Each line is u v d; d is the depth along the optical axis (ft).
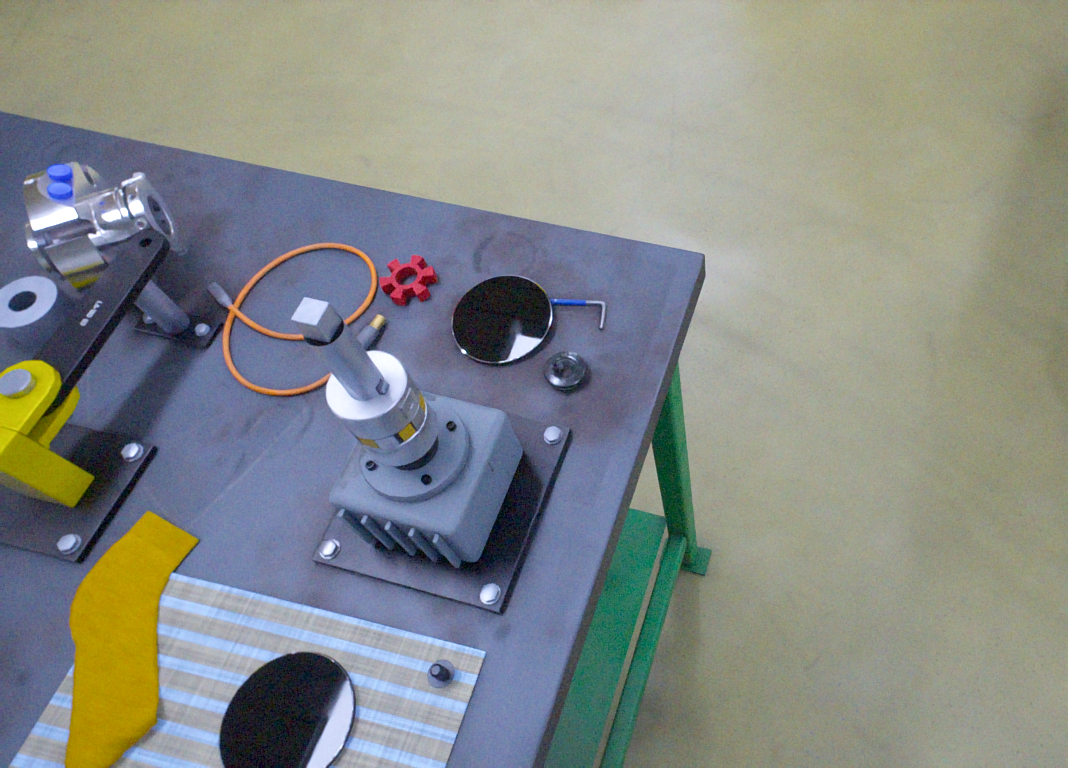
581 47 7.838
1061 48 7.457
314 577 2.405
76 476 2.508
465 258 2.941
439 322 2.813
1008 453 5.617
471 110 7.509
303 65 7.914
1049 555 5.271
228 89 7.802
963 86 7.306
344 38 8.073
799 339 6.145
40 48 8.187
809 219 6.688
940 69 7.424
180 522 2.513
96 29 8.293
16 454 2.319
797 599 5.220
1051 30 7.575
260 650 2.307
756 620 5.171
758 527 5.460
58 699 2.281
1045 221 6.543
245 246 3.022
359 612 2.347
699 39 7.801
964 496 5.487
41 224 2.561
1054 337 6.033
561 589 2.345
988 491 5.495
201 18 8.312
